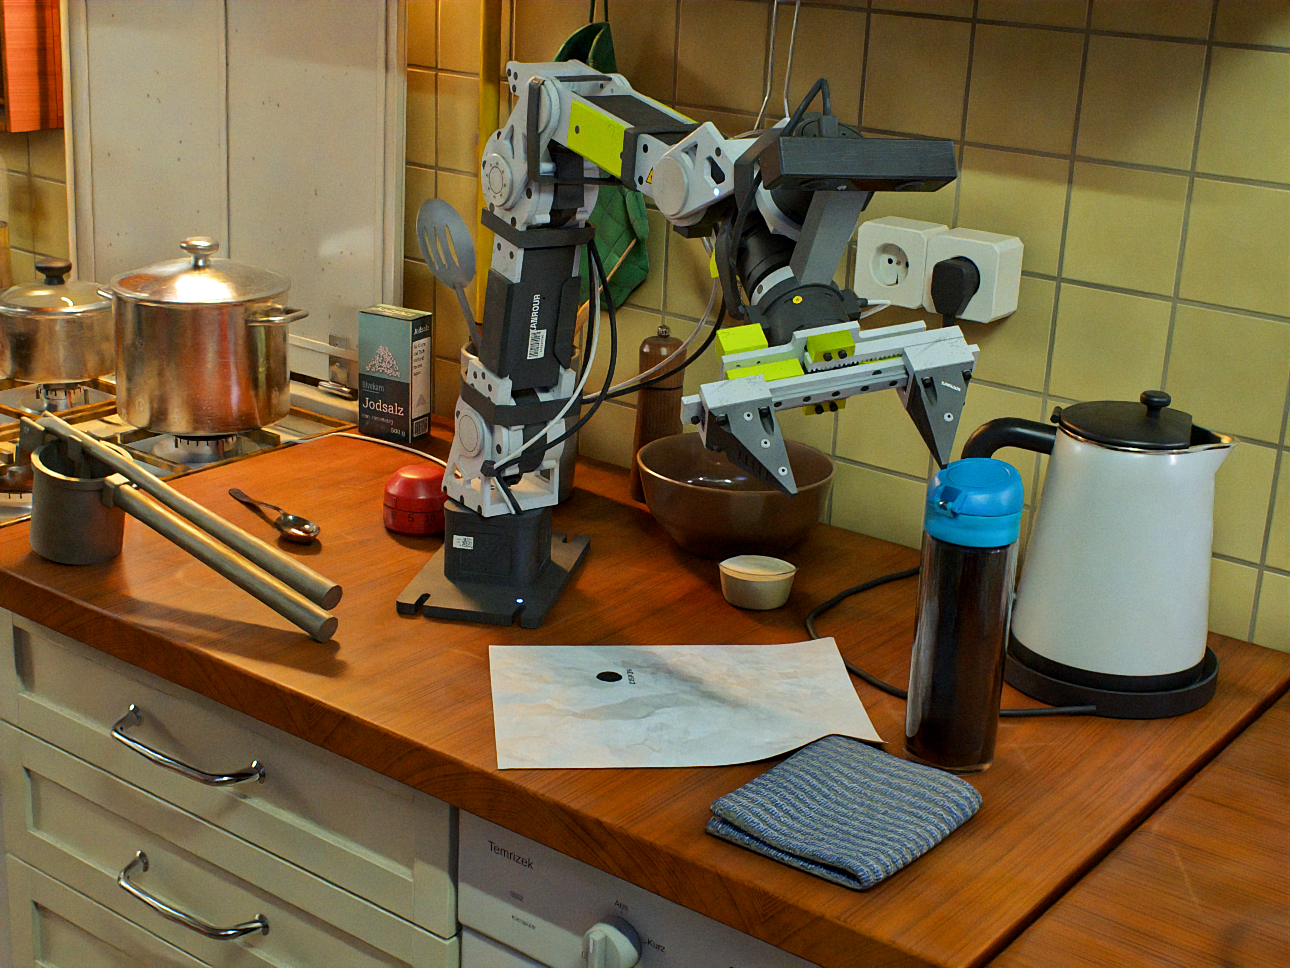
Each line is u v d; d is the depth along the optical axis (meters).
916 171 1.176
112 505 1.645
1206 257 1.575
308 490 1.895
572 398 1.560
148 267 2.085
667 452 1.830
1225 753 1.415
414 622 1.584
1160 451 1.425
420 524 1.772
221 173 2.264
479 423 1.595
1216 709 1.488
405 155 2.114
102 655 1.663
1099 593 1.454
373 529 1.795
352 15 2.082
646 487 1.747
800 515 1.717
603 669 1.506
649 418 1.879
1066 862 1.246
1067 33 1.605
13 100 2.410
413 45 2.069
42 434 1.675
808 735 1.404
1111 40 1.583
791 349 1.217
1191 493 1.443
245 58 2.201
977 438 1.512
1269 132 1.519
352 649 1.525
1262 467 1.586
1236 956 1.145
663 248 1.921
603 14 1.901
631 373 1.984
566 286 1.560
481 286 2.044
